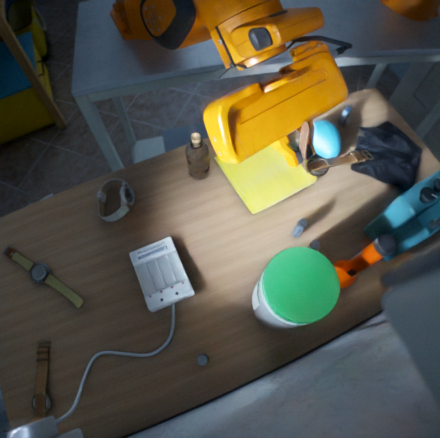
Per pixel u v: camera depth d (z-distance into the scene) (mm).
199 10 310
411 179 554
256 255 497
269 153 567
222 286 476
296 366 382
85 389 408
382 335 297
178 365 427
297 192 546
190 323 452
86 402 401
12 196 1486
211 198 538
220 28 302
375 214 532
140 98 1767
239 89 330
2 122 1496
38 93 1399
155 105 1744
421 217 387
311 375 286
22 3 1795
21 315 447
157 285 466
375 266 493
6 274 473
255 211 519
